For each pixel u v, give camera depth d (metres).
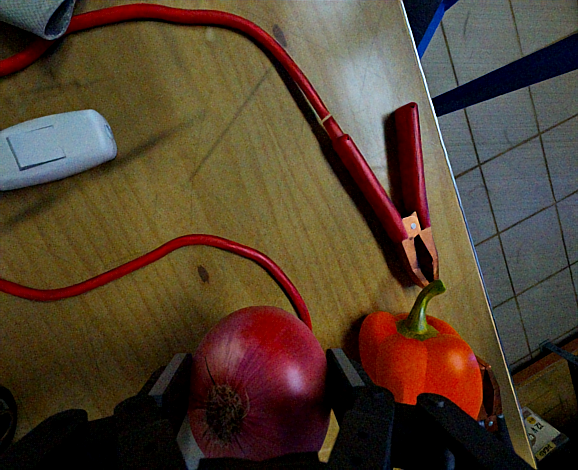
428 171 0.235
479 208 1.260
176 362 0.127
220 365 0.124
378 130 0.224
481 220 1.270
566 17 1.199
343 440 0.072
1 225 0.194
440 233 0.244
